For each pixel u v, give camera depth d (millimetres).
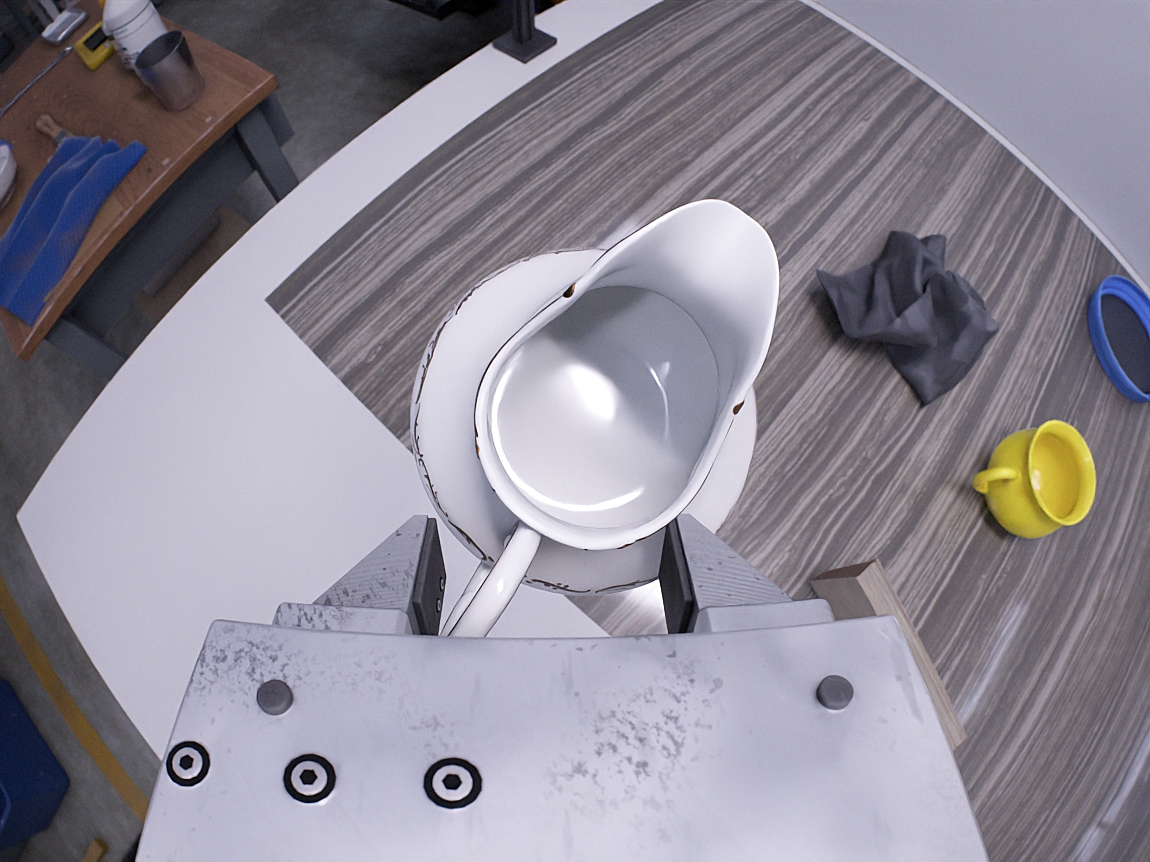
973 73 653
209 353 564
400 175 625
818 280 604
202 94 608
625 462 212
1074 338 605
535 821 71
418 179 623
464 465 155
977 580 524
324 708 82
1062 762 468
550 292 156
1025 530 485
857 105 683
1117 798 449
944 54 665
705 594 129
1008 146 690
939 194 649
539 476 207
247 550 513
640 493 211
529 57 671
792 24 726
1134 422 579
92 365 669
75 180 546
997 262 627
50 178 531
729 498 173
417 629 130
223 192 756
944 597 520
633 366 214
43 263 518
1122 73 455
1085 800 452
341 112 1573
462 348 160
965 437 564
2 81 667
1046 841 441
